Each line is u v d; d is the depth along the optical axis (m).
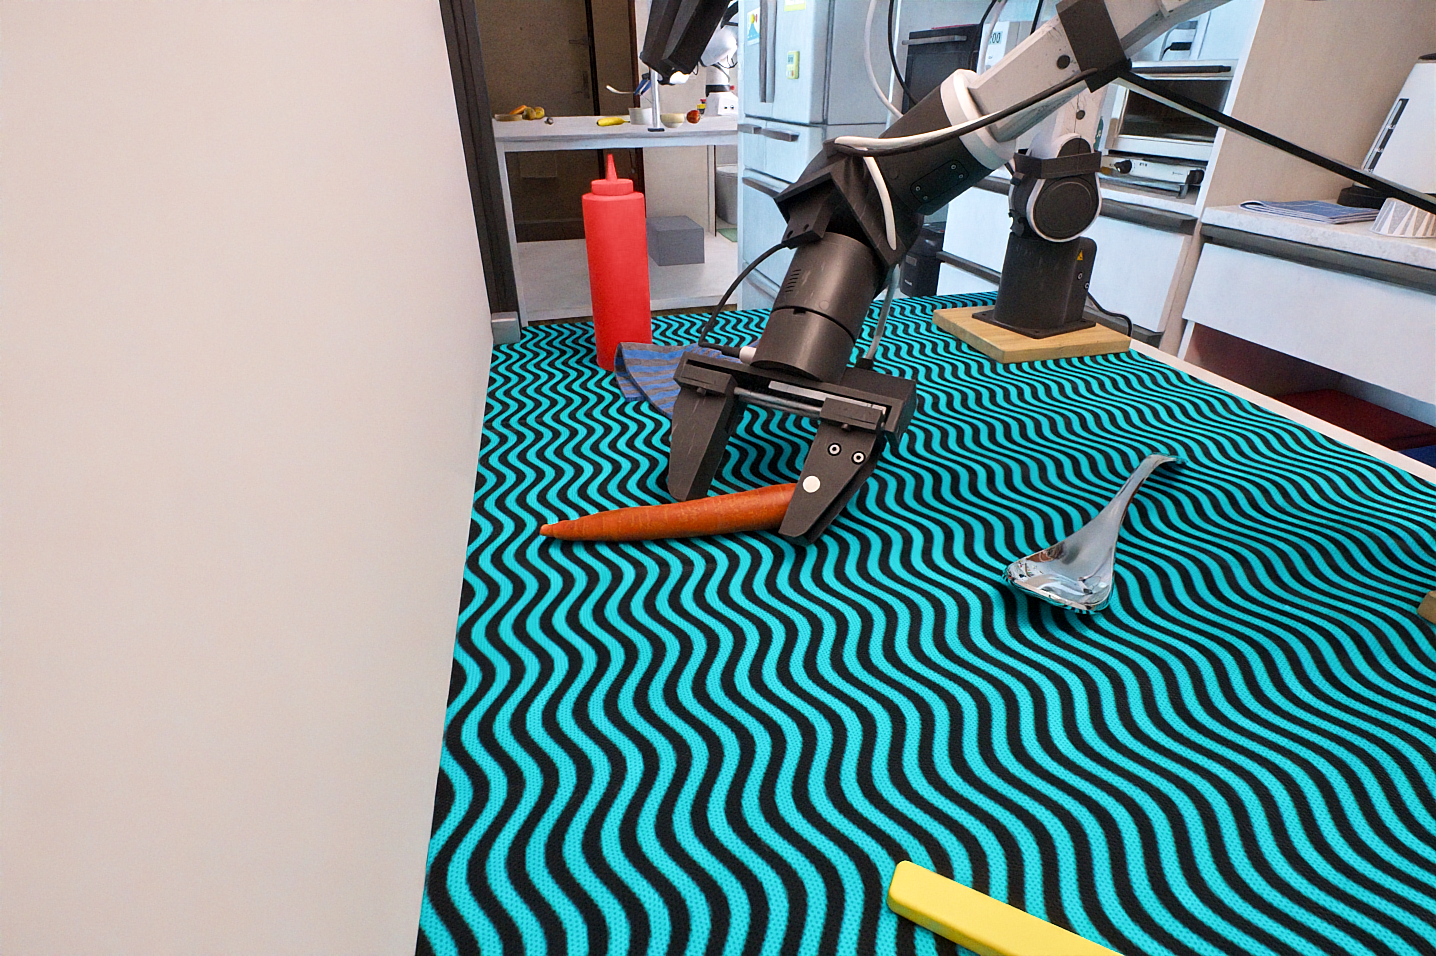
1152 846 0.265
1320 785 0.287
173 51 0.146
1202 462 0.525
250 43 0.188
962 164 0.407
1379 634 0.363
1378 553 0.424
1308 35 1.130
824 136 2.210
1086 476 0.508
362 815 0.202
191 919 0.117
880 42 2.122
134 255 0.123
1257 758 0.299
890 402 0.415
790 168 2.357
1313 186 1.267
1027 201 0.693
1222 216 1.198
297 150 0.214
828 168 0.441
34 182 0.101
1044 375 0.679
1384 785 0.287
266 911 0.142
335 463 0.215
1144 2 0.333
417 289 0.379
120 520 0.111
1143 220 1.345
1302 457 0.530
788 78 2.235
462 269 0.584
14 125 0.099
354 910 0.187
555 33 5.790
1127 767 0.295
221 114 0.165
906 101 2.132
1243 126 0.341
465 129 0.699
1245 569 0.412
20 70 0.101
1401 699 0.326
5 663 0.086
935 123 0.402
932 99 0.406
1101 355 0.725
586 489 0.500
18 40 0.101
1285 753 0.301
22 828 0.086
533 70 5.870
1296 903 0.247
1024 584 0.367
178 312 0.136
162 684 0.117
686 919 0.244
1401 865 0.258
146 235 0.128
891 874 0.257
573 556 0.430
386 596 0.252
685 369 0.463
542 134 2.864
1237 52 1.588
